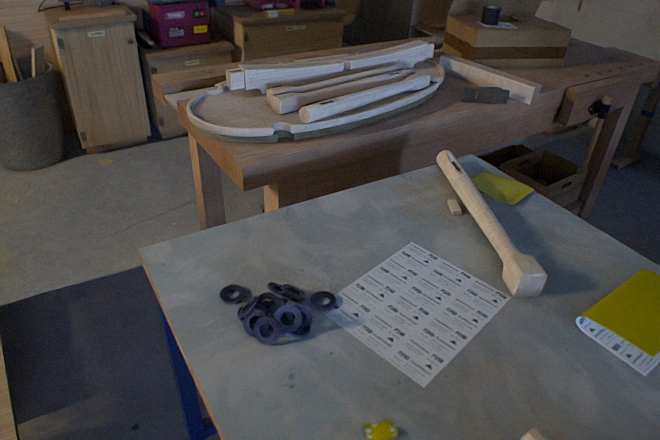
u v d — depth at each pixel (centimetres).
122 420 159.3
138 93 300.9
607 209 283.9
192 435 127.7
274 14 315.4
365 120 148.9
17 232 239.5
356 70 172.0
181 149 320.5
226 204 269.1
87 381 170.9
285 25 324.9
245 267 92.9
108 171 293.0
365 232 104.0
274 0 329.1
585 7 363.9
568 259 99.5
